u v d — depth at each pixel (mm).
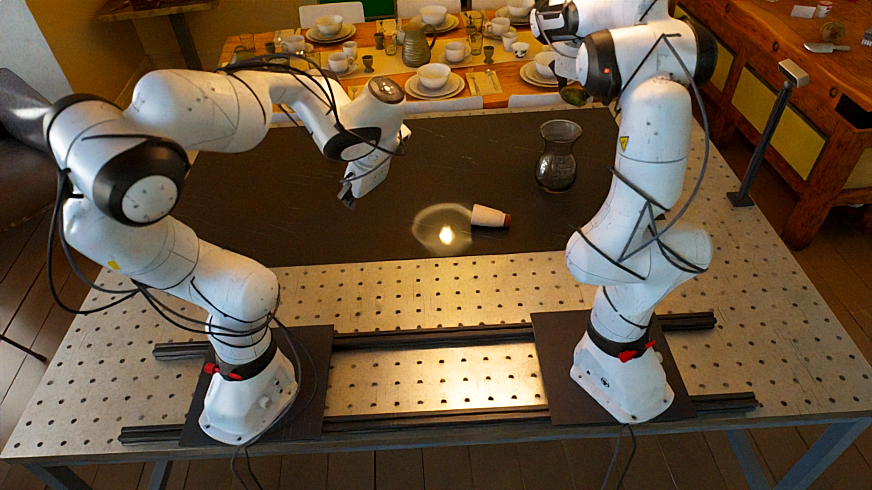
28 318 2533
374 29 2837
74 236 721
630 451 1941
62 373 1311
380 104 967
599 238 936
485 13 2892
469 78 2388
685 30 862
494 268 1489
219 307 937
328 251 1565
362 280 1482
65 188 685
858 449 1902
